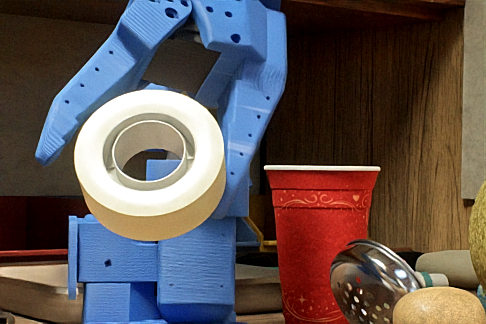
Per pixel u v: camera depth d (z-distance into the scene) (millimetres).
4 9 1137
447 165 1165
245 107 469
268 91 476
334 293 702
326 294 781
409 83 1206
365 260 664
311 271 780
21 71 1185
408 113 1206
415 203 1198
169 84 490
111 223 429
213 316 602
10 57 1177
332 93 1295
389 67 1228
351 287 720
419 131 1194
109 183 424
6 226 1136
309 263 780
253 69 475
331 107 1296
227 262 594
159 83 490
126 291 613
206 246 593
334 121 1292
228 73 482
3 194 1174
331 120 1296
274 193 798
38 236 1132
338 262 682
